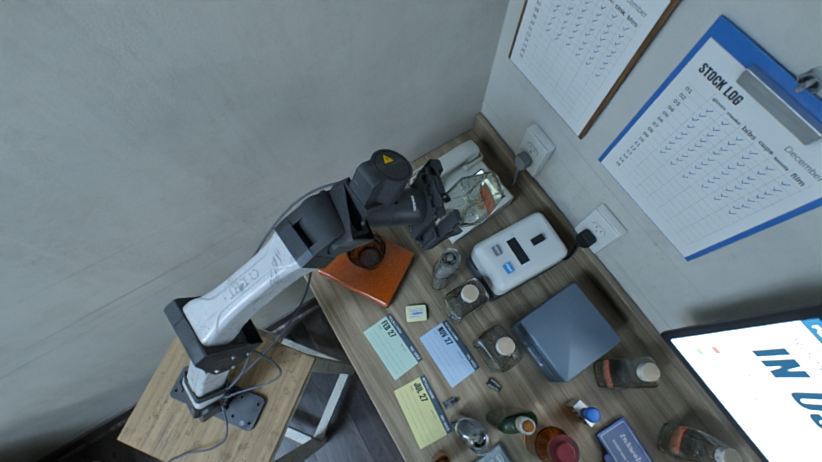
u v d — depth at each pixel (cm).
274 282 52.6
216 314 52.8
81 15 41.2
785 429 57.4
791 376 51.8
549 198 99.1
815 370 48.3
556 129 83.6
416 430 87.5
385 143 94.5
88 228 65.7
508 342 78.7
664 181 64.1
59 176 55.0
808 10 39.9
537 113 86.5
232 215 84.7
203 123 60.8
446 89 89.6
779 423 57.8
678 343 68.5
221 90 57.7
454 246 101.3
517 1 74.4
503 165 107.8
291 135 73.9
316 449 139.5
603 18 58.6
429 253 100.7
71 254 68.5
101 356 105.2
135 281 85.4
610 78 63.0
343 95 72.7
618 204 78.8
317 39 59.5
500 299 96.9
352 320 95.4
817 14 39.5
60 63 43.7
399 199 58.9
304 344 167.2
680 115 55.8
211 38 50.6
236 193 79.3
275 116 67.7
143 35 45.9
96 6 41.2
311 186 92.3
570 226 96.6
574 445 73.2
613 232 80.3
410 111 89.0
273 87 62.4
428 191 61.1
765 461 64.8
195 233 82.9
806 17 40.3
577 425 87.9
